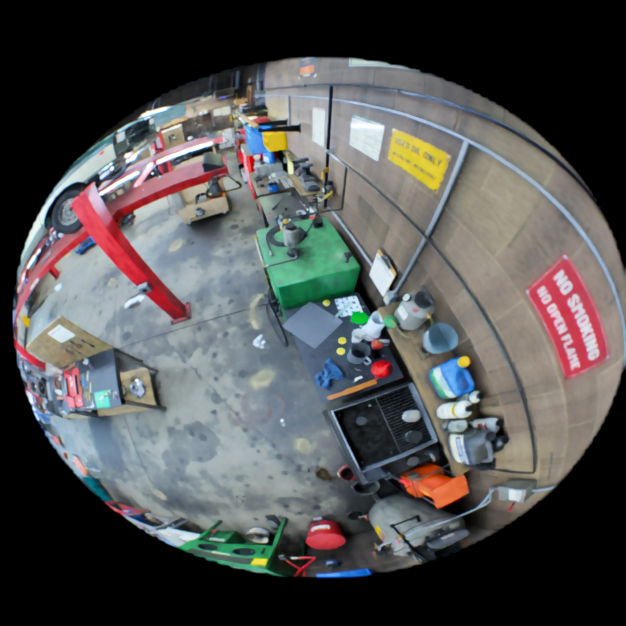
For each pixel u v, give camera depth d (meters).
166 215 3.906
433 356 1.158
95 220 1.060
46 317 2.752
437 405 1.040
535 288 0.567
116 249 1.453
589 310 0.345
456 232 0.854
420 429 1.448
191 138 4.901
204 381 2.500
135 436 2.060
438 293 1.152
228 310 2.917
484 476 0.934
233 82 2.760
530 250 0.533
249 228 3.594
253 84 2.198
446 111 0.425
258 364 2.622
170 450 2.052
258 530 1.507
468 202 0.699
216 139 2.267
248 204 3.920
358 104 0.812
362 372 1.734
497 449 0.751
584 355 0.378
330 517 1.752
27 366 0.908
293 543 1.362
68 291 3.074
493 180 0.521
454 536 0.506
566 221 0.328
